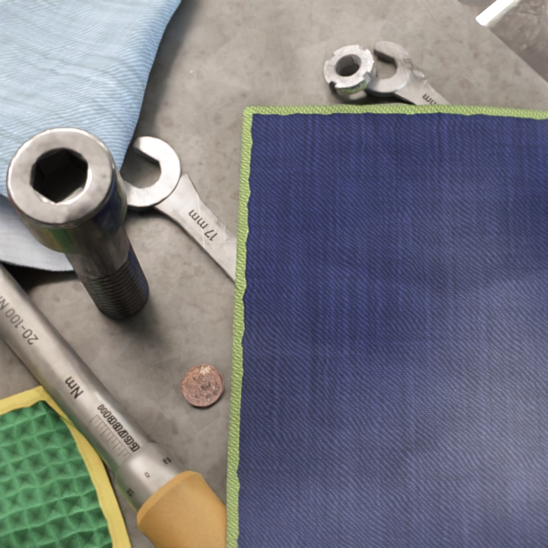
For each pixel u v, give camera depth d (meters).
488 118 0.531
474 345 0.492
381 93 0.538
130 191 0.521
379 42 0.546
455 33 0.554
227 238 0.513
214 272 0.515
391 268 0.507
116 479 0.462
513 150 0.524
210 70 0.550
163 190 0.521
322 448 0.477
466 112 0.531
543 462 0.470
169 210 0.519
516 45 1.525
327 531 0.458
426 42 0.552
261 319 0.498
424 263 0.507
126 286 0.469
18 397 0.493
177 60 0.552
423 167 0.523
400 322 0.498
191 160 0.534
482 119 0.530
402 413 0.480
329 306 0.500
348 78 0.532
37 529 0.468
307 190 0.521
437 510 0.464
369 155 0.526
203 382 0.496
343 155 0.526
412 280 0.505
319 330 0.496
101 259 0.429
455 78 0.545
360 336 0.495
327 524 0.460
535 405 0.482
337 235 0.513
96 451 0.470
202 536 0.442
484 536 0.455
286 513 0.459
